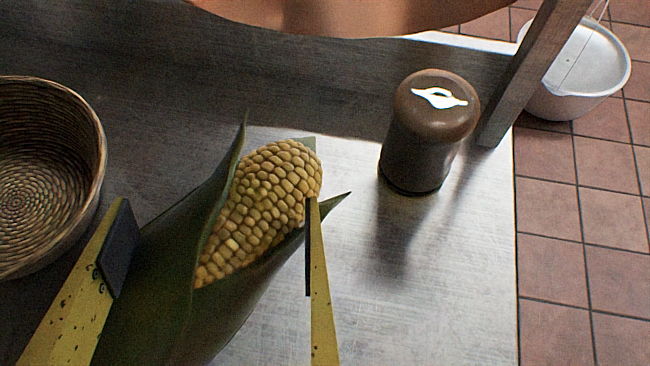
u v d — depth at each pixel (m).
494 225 0.453
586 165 1.561
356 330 0.400
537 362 1.249
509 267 0.432
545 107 1.541
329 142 0.493
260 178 0.186
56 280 0.412
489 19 1.890
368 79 0.506
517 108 0.436
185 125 0.497
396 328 0.402
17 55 0.536
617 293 1.350
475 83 0.482
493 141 0.486
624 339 1.287
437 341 0.398
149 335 0.169
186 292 0.171
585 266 1.389
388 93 0.520
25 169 0.459
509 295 0.419
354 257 0.432
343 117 0.510
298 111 0.511
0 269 0.410
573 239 1.428
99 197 0.452
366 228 0.446
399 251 0.436
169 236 0.179
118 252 0.171
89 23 0.506
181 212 0.184
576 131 1.629
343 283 0.419
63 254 0.418
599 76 1.513
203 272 0.174
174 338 0.171
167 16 0.477
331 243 0.438
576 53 1.569
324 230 0.444
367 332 0.399
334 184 0.469
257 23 0.113
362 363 0.387
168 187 0.460
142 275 0.175
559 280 1.363
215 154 0.481
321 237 0.166
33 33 0.537
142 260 0.178
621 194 1.511
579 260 1.395
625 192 1.516
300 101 0.518
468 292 0.419
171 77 0.528
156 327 0.169
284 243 0.188
